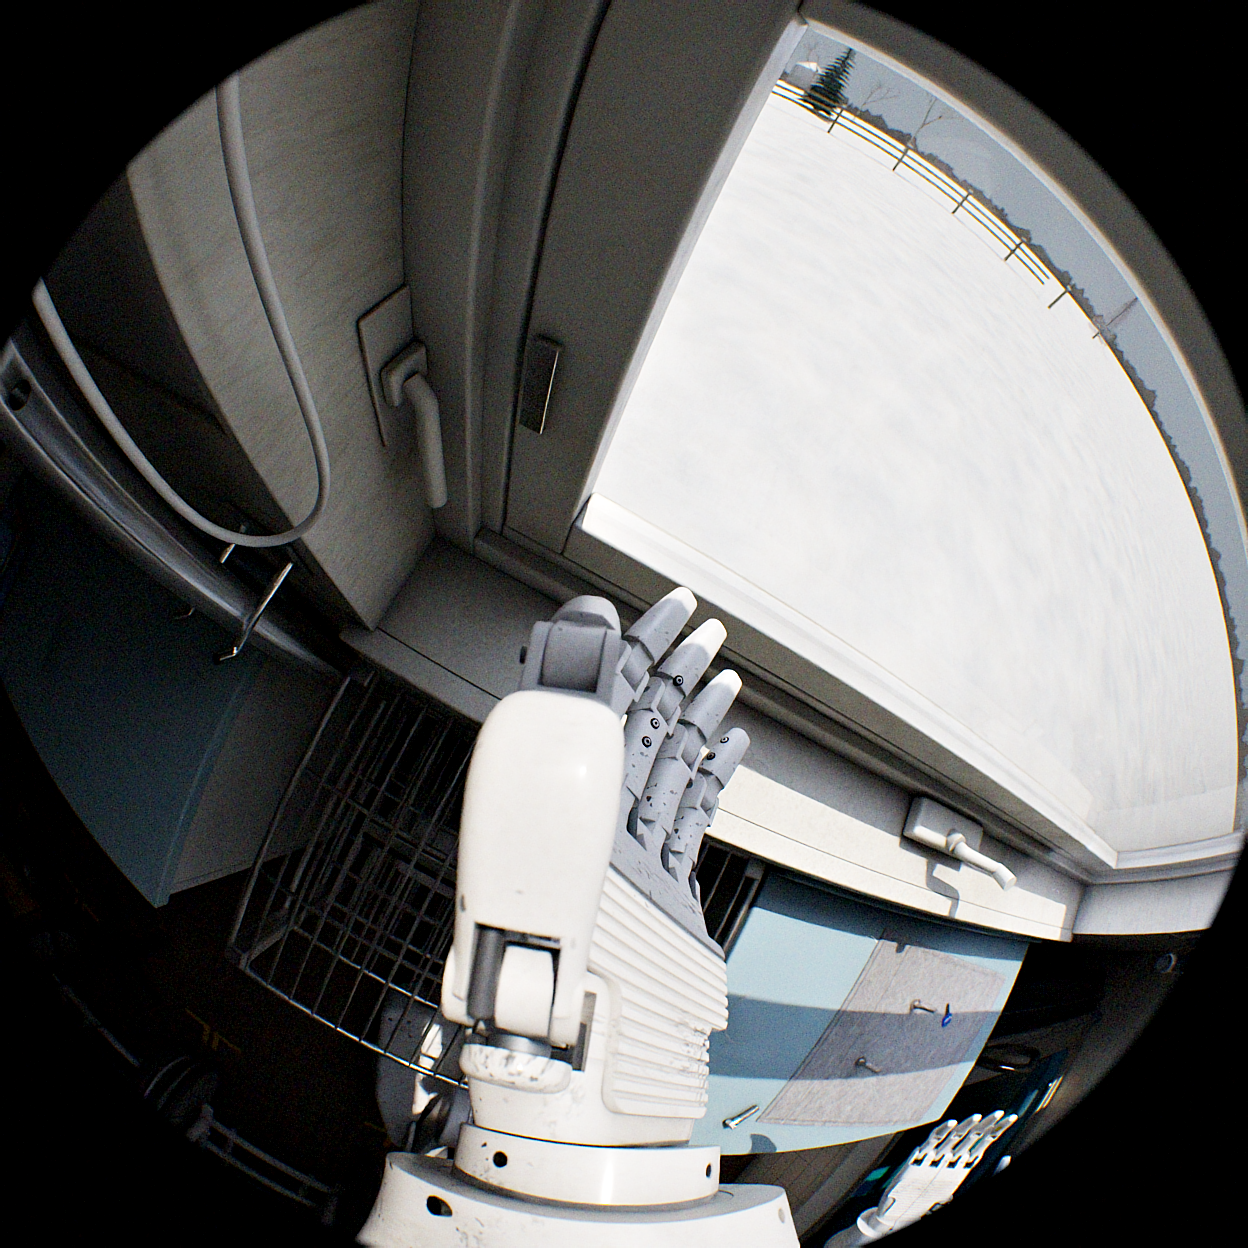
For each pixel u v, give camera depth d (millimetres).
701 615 348
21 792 646
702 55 57
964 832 417
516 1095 51
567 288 158
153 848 299
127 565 369
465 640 381
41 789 713
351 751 865
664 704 163
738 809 393
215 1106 538
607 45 59
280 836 630
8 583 267
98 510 103
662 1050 71
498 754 55
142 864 287
